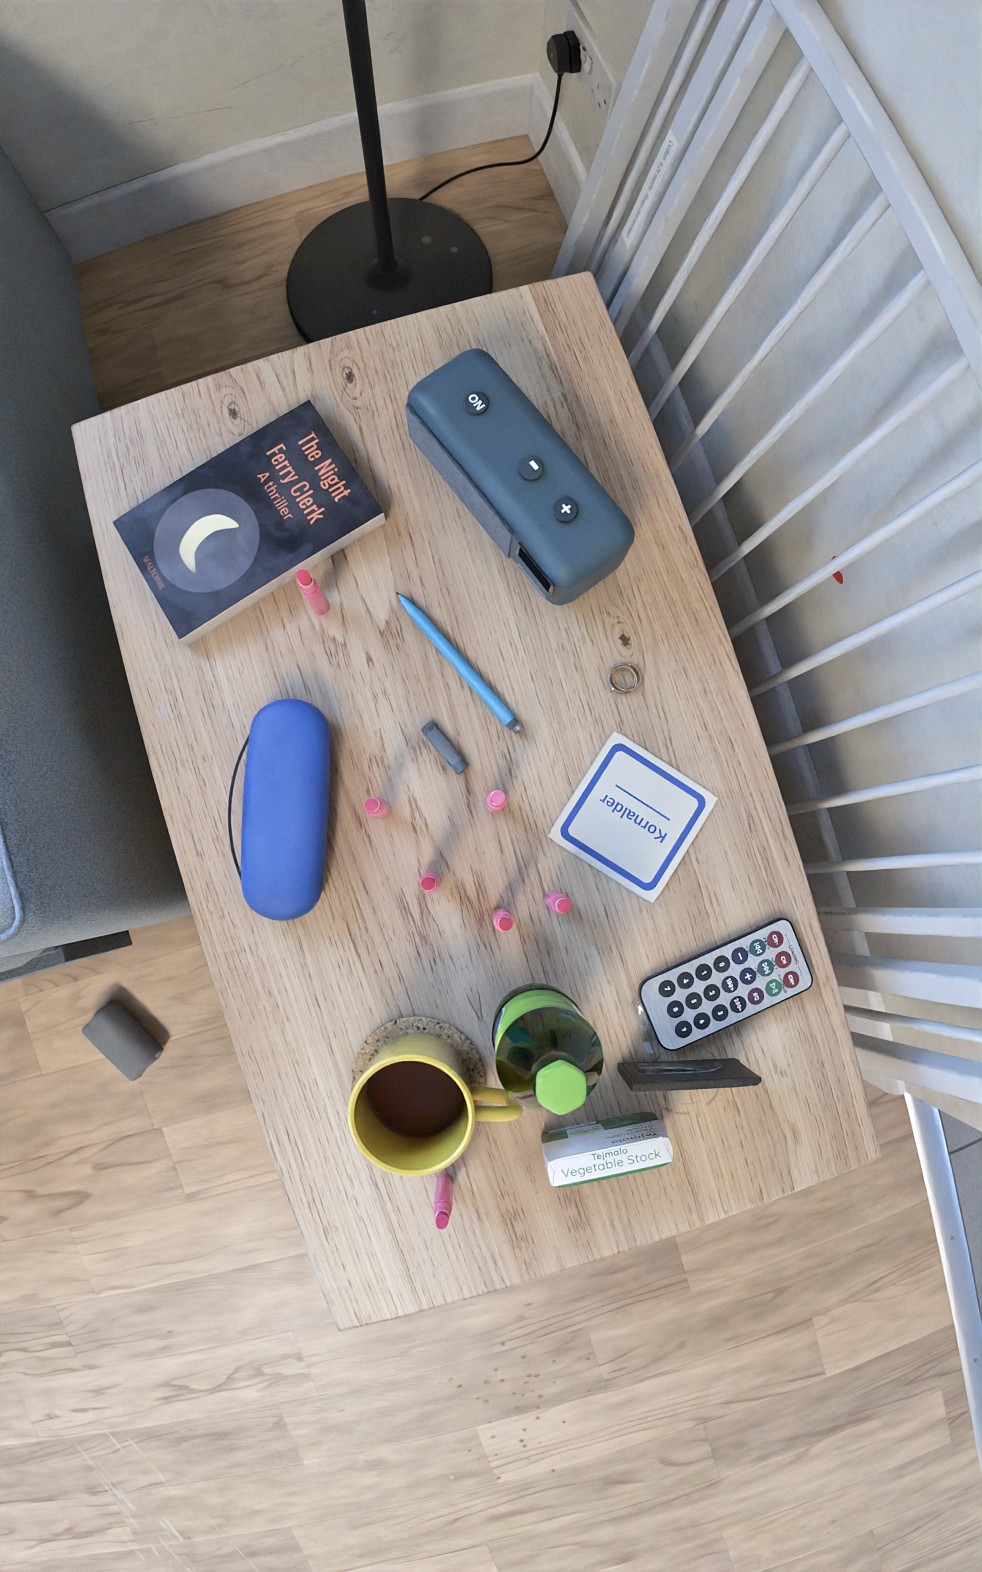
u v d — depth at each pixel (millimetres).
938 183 515
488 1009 745
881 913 823
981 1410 1158
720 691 764
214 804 751
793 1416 1159
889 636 818
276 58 997
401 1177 735
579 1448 1151
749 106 693
